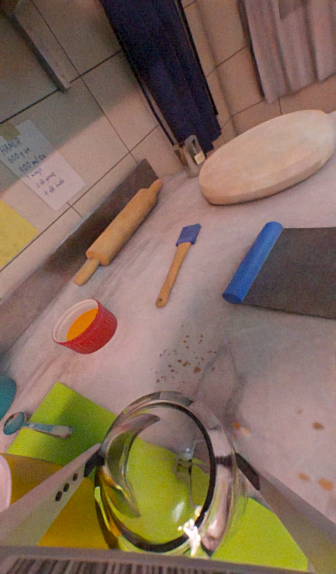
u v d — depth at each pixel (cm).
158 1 76.5
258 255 29.6
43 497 7.7
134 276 45.3
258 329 25.3
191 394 24.1
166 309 34.6
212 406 22.3
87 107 63.4
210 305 30.9
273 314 25.6
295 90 99.0
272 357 22.6
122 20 68.3
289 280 26.7
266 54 96.5
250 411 20.5
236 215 42.1
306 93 101.7
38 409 33.0
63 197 59.5
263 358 23.0
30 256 54.8
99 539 17.5
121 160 71.9
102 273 53.0
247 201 43.0
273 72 99.9
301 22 87.8
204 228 44.5
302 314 24.0
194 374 25.4
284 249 30.0
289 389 20.2
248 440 19.2
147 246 51.1
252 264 29.0
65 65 59.1
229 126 117.6
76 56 61.0
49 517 8.1
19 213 52.8
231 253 35.8
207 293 32.7
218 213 45.7
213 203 47.5
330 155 38.4
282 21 87.1
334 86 97.4
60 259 57.6
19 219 52.7
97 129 65.7
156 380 27.3
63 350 40.4
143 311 36.9
